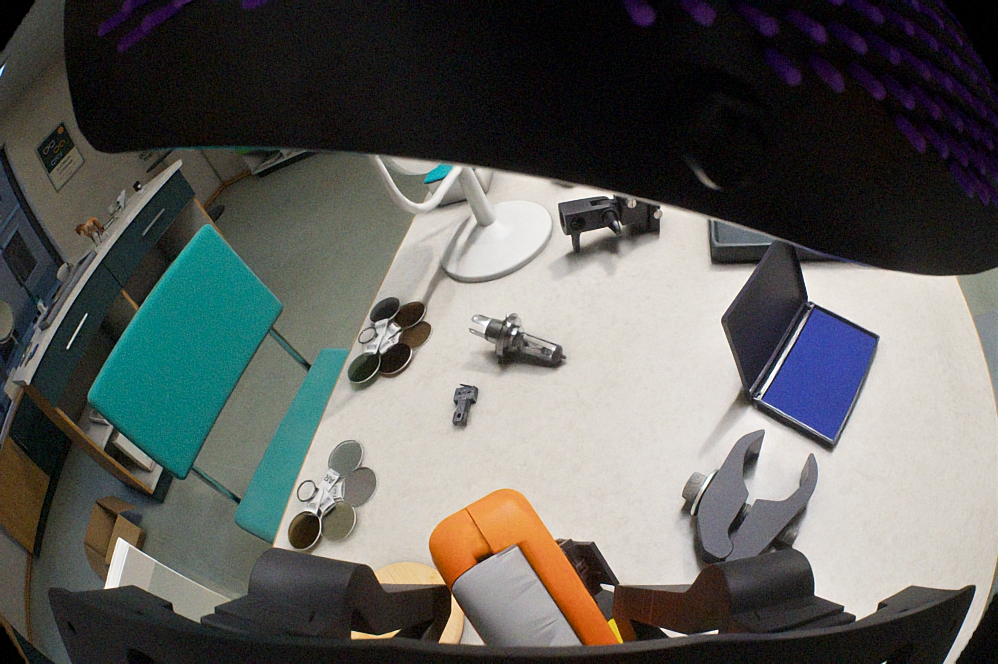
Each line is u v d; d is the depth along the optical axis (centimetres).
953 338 28.0
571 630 10.9
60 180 252.5
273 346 204.0
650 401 39.0
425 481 41.9
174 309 76.1
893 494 24.5
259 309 91.9
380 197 257.3
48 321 118.6
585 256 52.9
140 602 5.5
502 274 55.4
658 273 47.5
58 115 231.8
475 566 11.6
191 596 22.9
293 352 103.8
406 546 38.2
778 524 25.8
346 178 297.6
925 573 18.6
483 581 11.4
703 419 36.0
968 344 26.5
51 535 190.3
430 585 12.9
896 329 32.2
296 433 92.4
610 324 45.7
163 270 223.7
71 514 192.8
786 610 6.3
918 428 26.1
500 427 42.8
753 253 42.8
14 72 112.4
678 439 35.8
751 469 31.8
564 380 43.6
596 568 13.2
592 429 39.4
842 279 38.0
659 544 31.2
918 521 21.8
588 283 50.1
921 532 21.1
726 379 37.3
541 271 53.9
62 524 191.3
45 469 212.5
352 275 215.1
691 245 48.3
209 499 157.9
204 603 23.9
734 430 34.3
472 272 56.5
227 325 85.6
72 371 128.1
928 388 27.4
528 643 10.7
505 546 11.8
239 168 419.1
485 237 57.7
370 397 51.0
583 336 46.0
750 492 30.7
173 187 176.2
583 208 49.4
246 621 6.2
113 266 148.6
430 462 43.0
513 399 44.3
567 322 47.8
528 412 42.8
